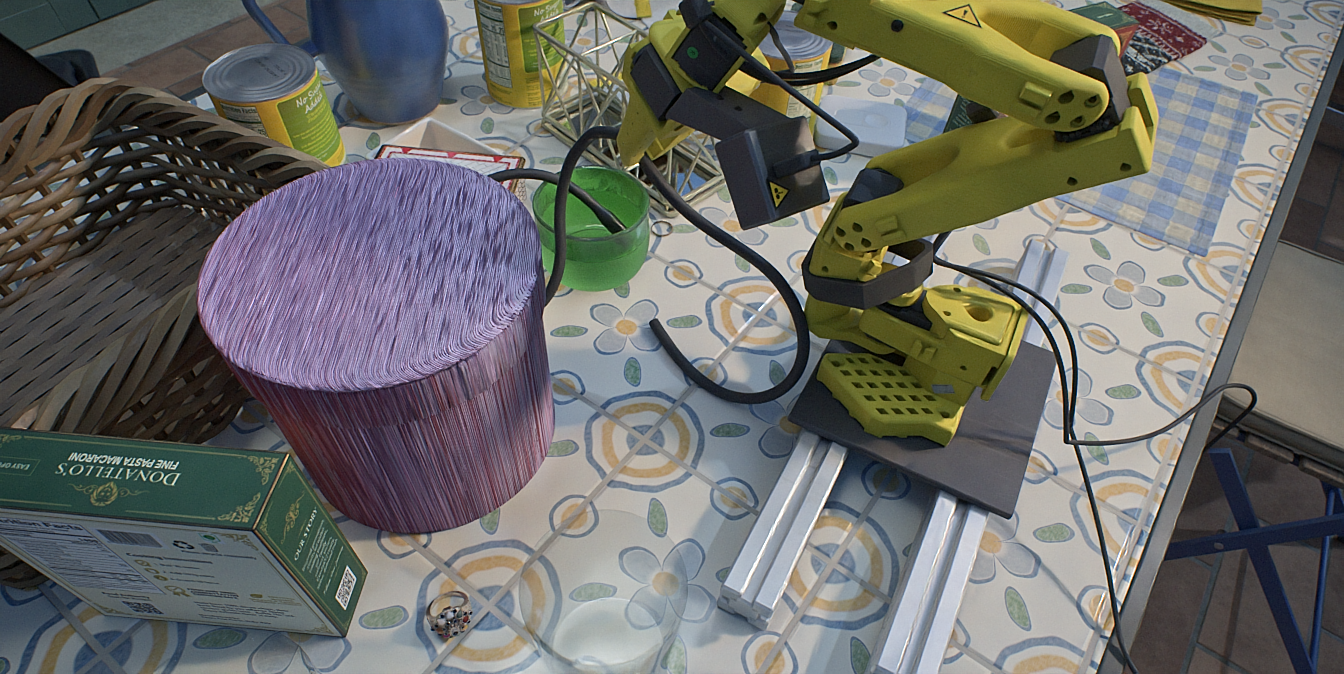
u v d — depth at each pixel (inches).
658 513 18.29
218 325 13.66
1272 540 35.65
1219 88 31.20
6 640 15.82
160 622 16.19
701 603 16.98
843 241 15.78
